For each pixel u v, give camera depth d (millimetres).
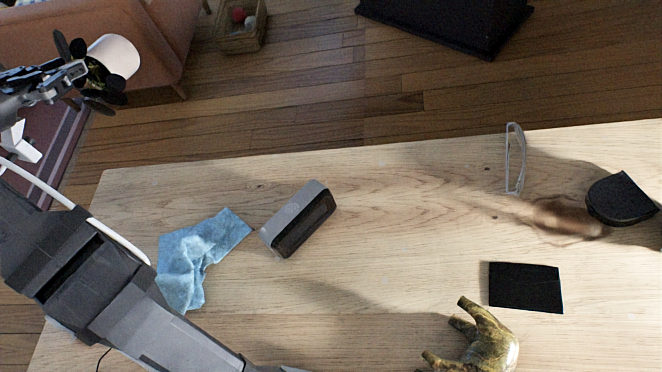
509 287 667
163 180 951
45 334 822
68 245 419
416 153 835
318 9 2349
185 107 2197
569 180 737
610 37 1807
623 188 688
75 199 2045
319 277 752
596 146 758
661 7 1824
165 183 945
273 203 853
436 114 1813
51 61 654
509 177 765
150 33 1859
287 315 731
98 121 2296
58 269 413
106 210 944
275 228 736
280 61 2208
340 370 667
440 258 720
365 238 769
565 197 723
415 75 1950
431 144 838
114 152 2147
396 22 2115
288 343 707
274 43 2291
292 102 2042
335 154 879
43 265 409
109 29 1798
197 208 890
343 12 2288
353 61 2087
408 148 845
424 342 660
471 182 777
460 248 721
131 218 917
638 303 622
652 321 608
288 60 2198
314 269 762
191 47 2438
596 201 687
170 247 852
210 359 448
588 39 1828
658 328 602
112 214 935
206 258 807
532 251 692
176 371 431
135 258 446
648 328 605
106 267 417
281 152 1903
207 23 2519
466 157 805
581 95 1699
